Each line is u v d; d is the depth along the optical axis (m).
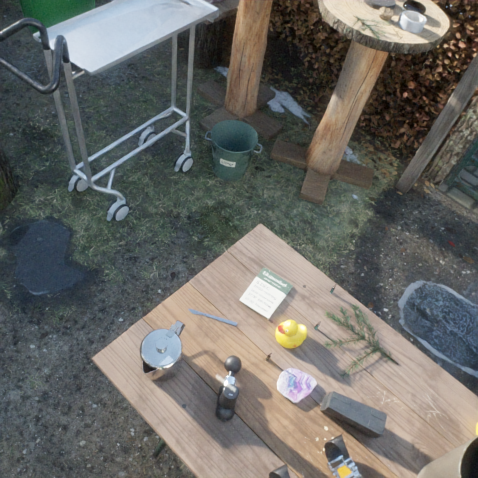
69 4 3.077
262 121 2.997
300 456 1.125
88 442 1.757
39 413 1.794
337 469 1.097
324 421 1.184
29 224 2.319
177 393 1.174
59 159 2.611
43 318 2.032
